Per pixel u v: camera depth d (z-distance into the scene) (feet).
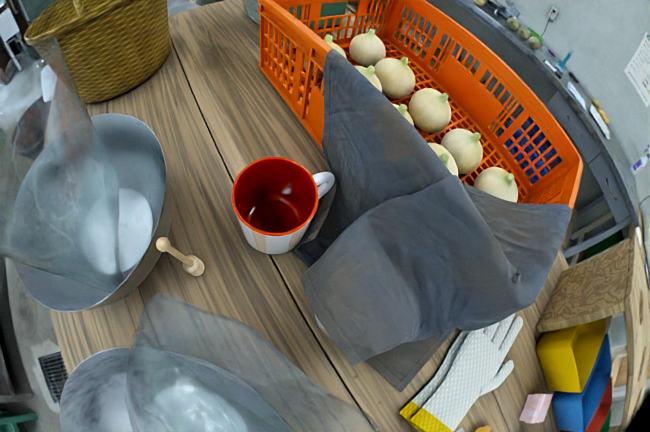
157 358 0.650
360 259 0.715
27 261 0.619
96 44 0.963
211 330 0.830
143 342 0.771
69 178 0.940
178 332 0.812
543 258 0.497
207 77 1.478
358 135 0.846
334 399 0.721
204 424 0.632
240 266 0.960
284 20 0.980
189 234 1.006
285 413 0.689
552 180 0.968
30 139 3.705
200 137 1.247
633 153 1.652
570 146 0.797
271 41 1.226
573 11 2.034
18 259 0.574
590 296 0.526
